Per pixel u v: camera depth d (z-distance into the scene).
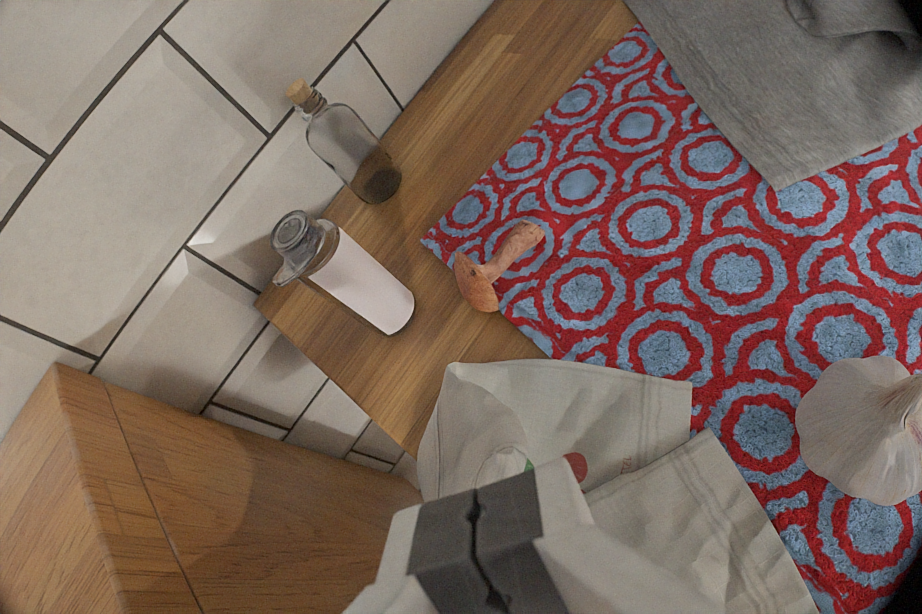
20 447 0.259
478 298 0.249
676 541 0.173
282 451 0.431
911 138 0.192
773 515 0.161
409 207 0.340
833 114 0.215
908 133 0.193
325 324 0.325
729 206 0.224
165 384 0.354
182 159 0.301
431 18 0.386
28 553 0.208
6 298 0.257
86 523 0.195
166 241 0.315
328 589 0.272
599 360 0.221
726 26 0.272
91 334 0.302
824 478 0.158
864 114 0.207
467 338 0.266
